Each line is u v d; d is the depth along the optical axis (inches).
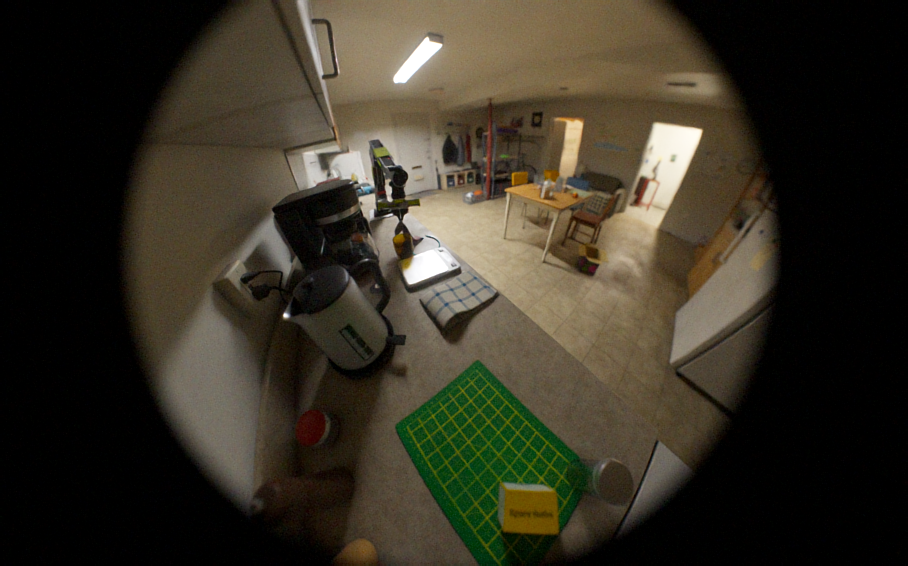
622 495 3.26
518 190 78.84
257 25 2.18
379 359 13.31
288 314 8.88
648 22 20.75
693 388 23.56
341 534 4.01
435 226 114.39
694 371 23.28
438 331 16.33
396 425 9.58
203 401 4.25
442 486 6.55
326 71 55.29
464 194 149.99
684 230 82.46
